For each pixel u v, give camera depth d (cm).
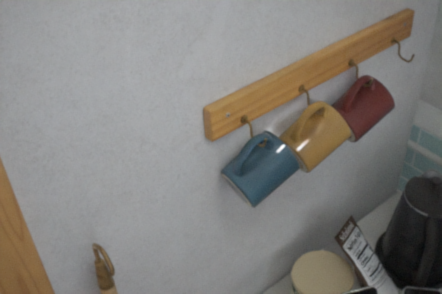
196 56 70.9
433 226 101.4
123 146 70.3
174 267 91.1
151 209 80.0
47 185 65.2
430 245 99.3
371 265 104.5
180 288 95.4
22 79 56.2
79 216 71.2
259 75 81.0
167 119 73.1
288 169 82.4
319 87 92.8
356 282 117.0
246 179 80.8
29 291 69.3
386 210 133.1
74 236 72.4
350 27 90.1
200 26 68.8
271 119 88.3
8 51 53.6
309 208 112.0
